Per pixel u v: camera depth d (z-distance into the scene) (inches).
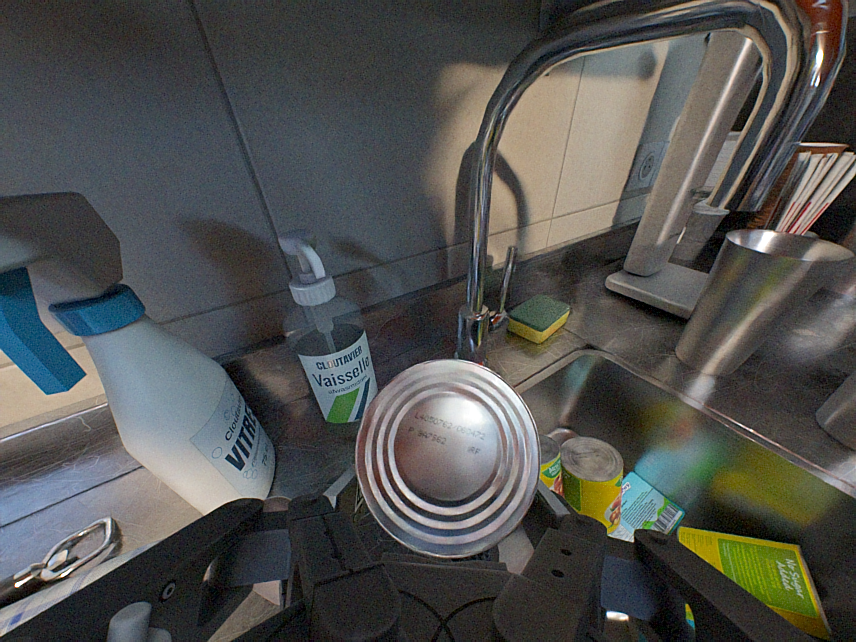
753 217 25.88
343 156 11.47
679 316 19.43
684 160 17.88
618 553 3.33
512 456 4.64
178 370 7.83
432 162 13.64
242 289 11.74
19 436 9.41
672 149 18.18
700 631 2.47
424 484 4.45
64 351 5.59
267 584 7.36
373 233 13.70
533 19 13.05
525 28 13.04
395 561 2.77
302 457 12.29
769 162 5.11
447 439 4.73
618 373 16.69
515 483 4.46
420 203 14.31
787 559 11.53
